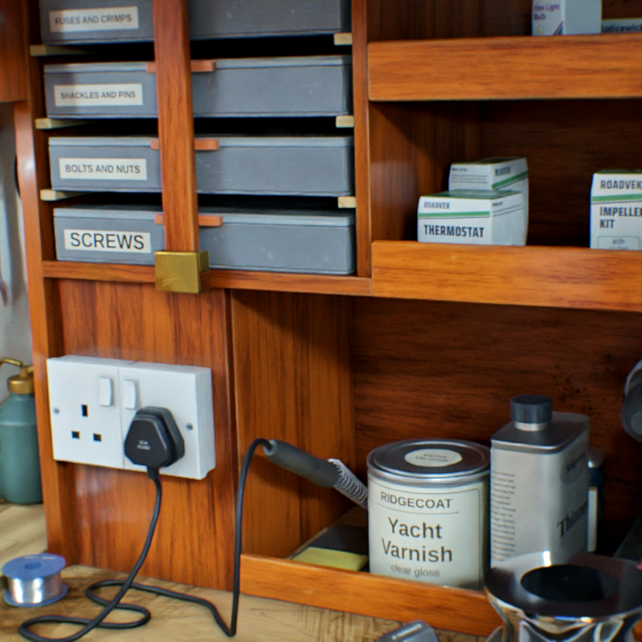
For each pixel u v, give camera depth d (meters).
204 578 1.092
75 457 1.093
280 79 0.964
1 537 1.192
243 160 0.991
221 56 1.191
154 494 1.099
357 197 0.947
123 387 1.056
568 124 1.107
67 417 1.089
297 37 1.075
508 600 0.815
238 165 0.994
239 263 1.010
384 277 0.946
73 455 1.094
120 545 1.126
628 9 1.063
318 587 1.042
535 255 0.891
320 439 1.202
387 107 0.961
